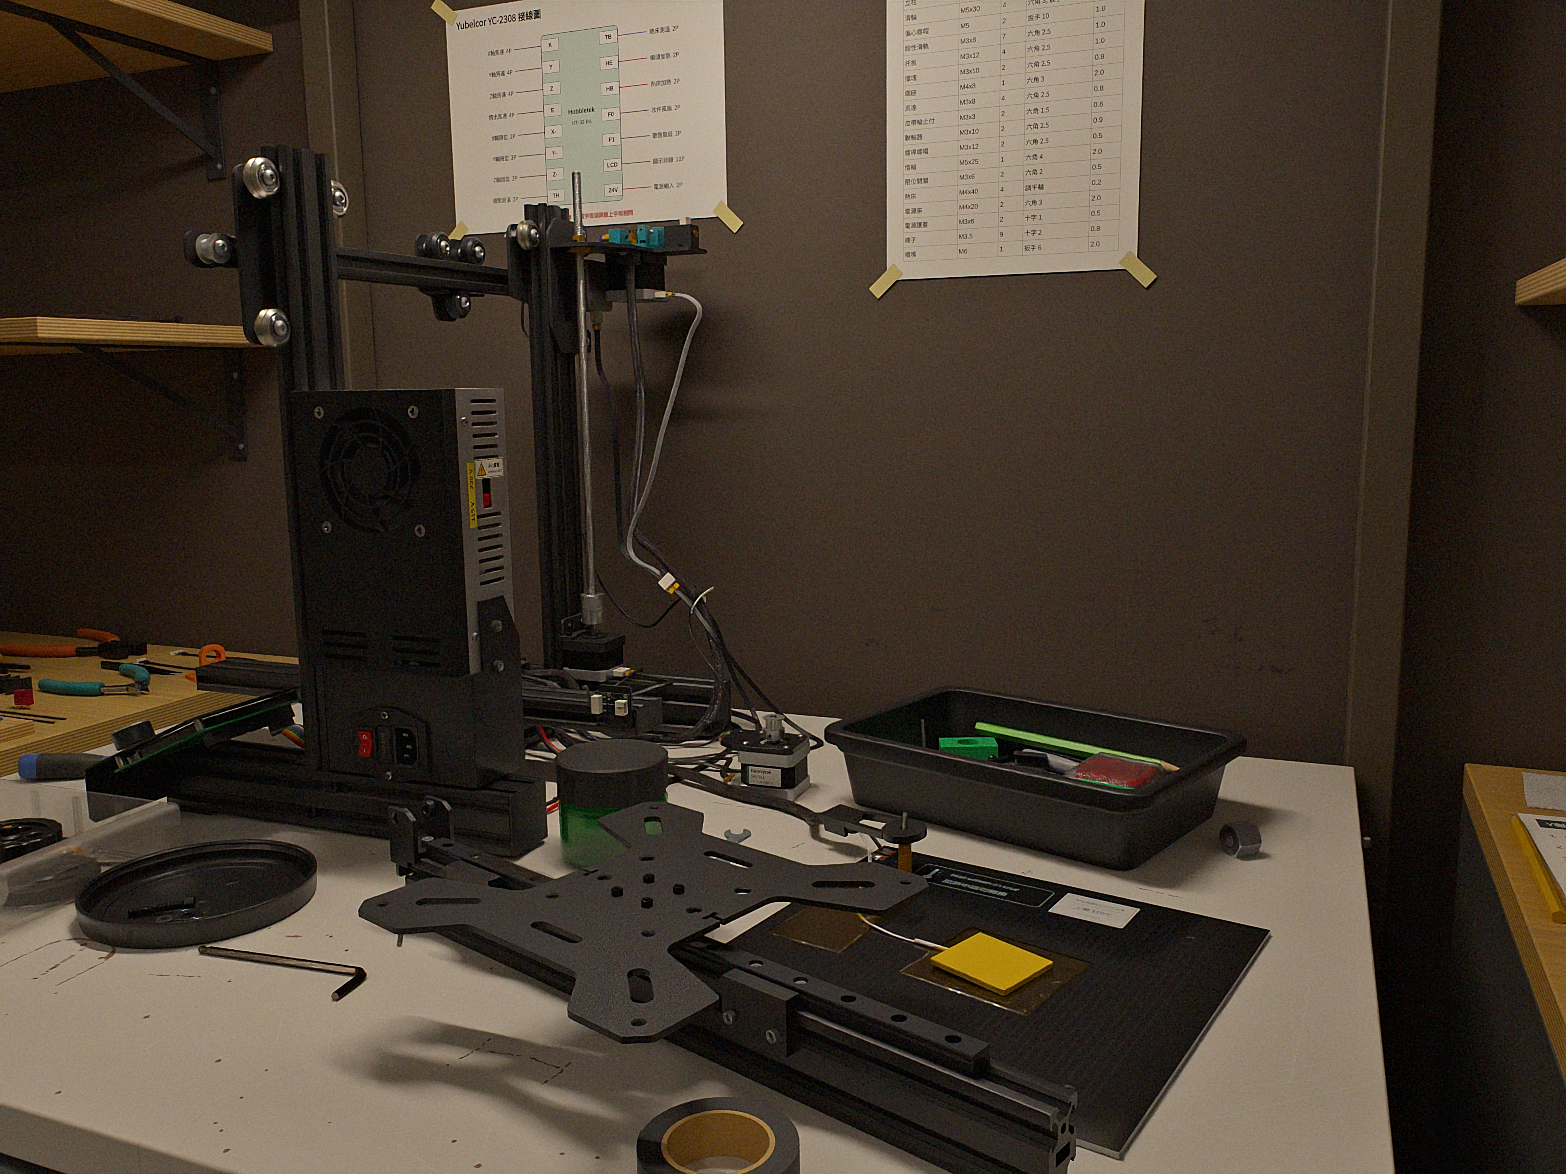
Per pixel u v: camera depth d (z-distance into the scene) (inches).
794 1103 20.52
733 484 46.56
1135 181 39.57
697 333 46.22
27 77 55.16
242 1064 21.96
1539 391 36.23
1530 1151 25.20
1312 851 31.09
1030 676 43.28
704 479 46.99
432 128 49.32
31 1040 22.89
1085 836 30.21
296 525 32.19
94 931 26.86
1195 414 39.95
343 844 32.55
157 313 56.30
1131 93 39.23
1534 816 33.19
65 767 38.09
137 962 25.96
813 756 39.64
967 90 41.15
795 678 46.75
